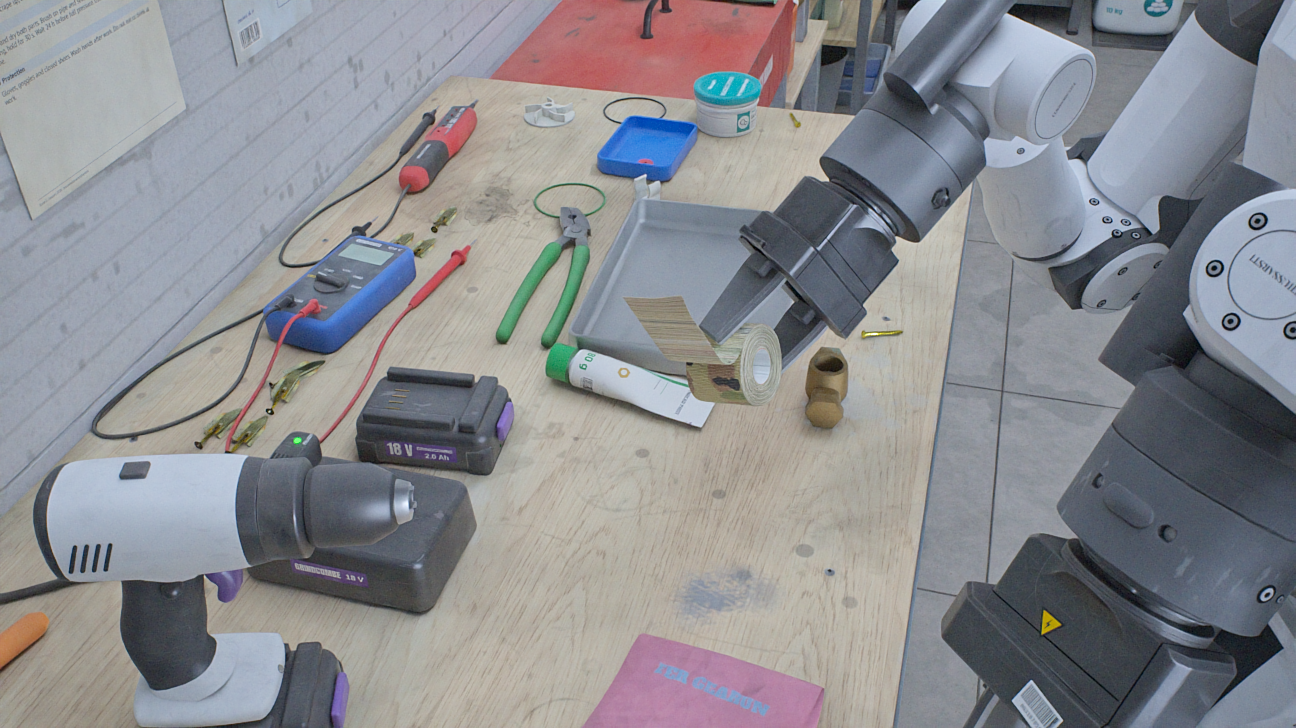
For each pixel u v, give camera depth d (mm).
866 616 859
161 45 1067
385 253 1204
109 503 642
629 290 1199
